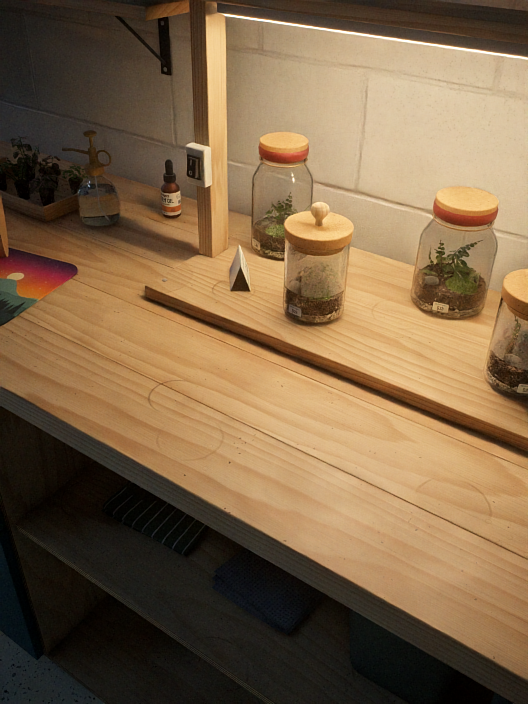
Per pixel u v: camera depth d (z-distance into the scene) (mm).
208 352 953
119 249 1204
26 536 1249
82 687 1497
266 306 1014
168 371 915
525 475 768
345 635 1043
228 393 879
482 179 1046
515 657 589
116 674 1401
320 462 779
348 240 912
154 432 816
